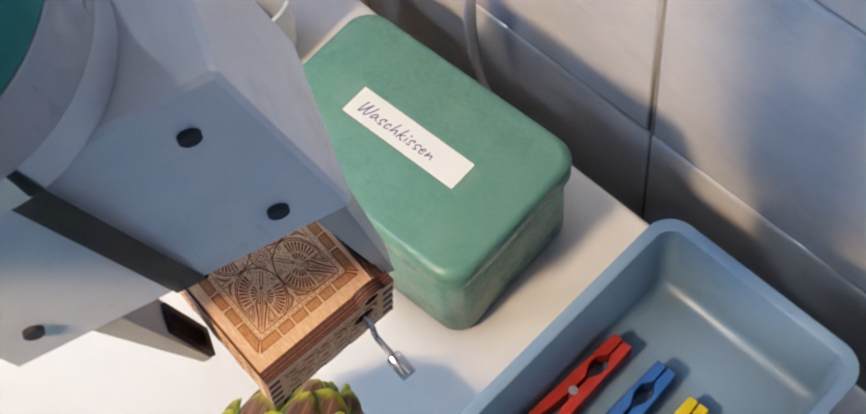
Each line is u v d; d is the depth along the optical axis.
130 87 0.352
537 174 0.786
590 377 0.809
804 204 0.848
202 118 0.360
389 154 0.798
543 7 0.915
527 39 0.959
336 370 0.824
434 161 0.794
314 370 0.534
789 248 0.895
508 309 0.834
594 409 0.801
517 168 0.789
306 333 0.505
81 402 0.824
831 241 0.853
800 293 0.922
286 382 0.517
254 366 0.501
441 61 0.823
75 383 0.830
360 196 0.787
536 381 0.784
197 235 0.408
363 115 0.810
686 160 0.917
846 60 0.728
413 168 0.793
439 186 0.787
